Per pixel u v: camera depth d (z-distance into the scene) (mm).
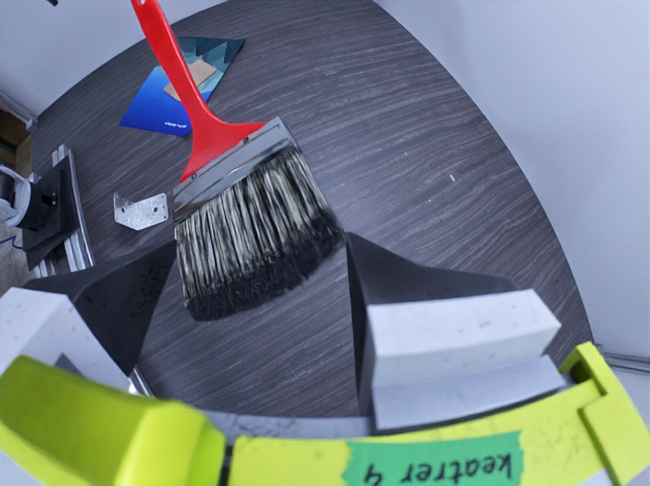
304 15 544
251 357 401
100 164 436
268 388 394
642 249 279
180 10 494
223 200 105
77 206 401
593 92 263
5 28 190
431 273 61
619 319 364
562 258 480
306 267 88
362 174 470
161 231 424
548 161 428
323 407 395
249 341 406
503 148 514
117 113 459
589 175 348
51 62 359
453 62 510
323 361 409
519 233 479
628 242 308
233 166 108
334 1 565
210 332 403
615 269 353
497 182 495
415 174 479
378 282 58
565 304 462
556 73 308
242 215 100
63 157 391
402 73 526
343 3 565
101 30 396
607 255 366
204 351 396
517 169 508
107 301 64
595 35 201
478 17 373
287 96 490
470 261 458
